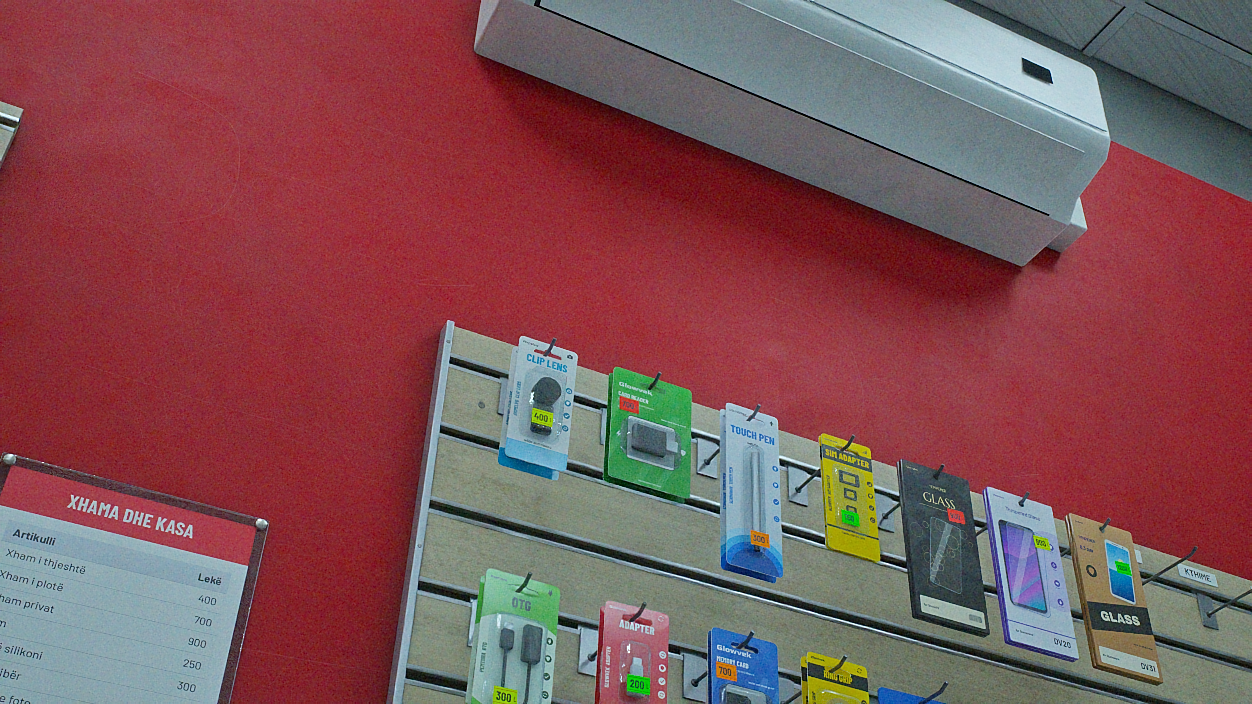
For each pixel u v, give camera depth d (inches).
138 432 49.09
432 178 62.40
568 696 50.10
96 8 59.05
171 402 50.33
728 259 68.41
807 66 69.85
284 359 53.53
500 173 64.54
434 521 51.63
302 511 50.27
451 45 67.95
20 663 42.84
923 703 53.49
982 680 59.54
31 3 57.61
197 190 56.13
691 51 68.33
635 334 62.72
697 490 58.24
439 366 55.87
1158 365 80.20
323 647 47.76
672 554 55.78
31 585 44.30
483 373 57.24
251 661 46.34
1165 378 79.79
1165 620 67.01
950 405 69.87
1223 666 67.05
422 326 57.47
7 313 49.36
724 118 71.31
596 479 56.12
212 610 46.53
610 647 47.53
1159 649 65.67
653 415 54.22
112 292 51.75
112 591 45.37
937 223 76.93
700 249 67.89
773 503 54.55
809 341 67.75
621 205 67.08
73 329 50.18
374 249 58.59
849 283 71.63
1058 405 73.86
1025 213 76.09
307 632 47.80
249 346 53.14
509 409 52.30
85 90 56.38
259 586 47.94
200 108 58.58
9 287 49.96
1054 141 73.94
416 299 58.12
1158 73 110.98
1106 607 59.78
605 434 53.22
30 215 52.00
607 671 46.98
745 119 71.32
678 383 62.24
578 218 65.23
